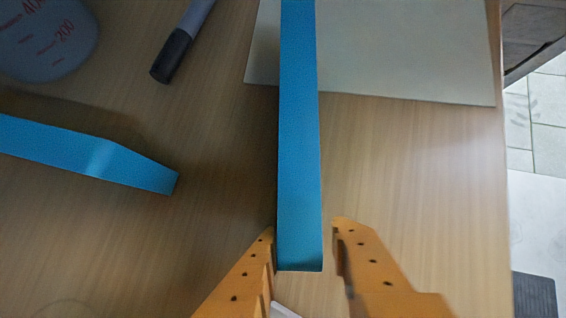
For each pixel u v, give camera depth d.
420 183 0.172
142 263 0.166
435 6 0.214
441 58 0.199
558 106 1.126
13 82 0.215
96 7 0.235
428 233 0.163
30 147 0.109
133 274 0.165
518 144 1.085
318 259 0.090
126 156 0.121
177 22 0.225
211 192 0.178
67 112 0.203
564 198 1.010
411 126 0.185
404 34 0.207
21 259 0.171
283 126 0.106
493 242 0.159
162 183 0.159
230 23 0.221
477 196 0.168
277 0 0.225
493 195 0.167
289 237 0.093
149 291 0.161
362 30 0.210
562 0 0.307
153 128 0.195
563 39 0.352
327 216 0.169
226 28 0.220
